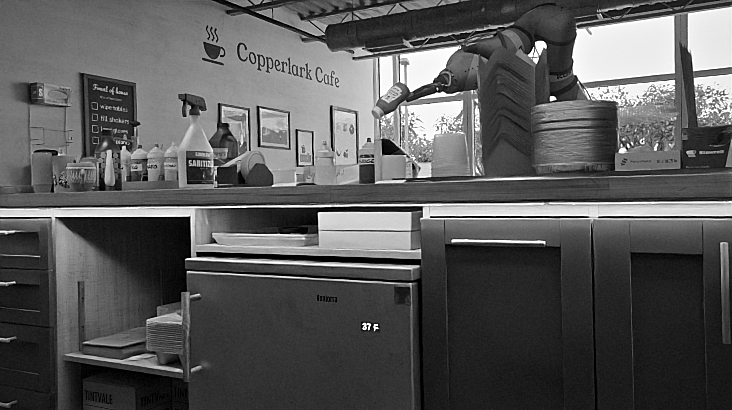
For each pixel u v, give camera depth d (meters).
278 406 1.623
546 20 2.387
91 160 2.198
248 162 1.810
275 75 6.336
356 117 7.750
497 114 1.929
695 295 1.200
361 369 1.504
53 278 2.126
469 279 1.412
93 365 2.242
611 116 1.646
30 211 2.178
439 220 1.436
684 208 1.217
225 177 1.731
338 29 5.750
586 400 1.290
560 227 1.308
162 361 1.962
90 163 2.073
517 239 1.351
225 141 2.688
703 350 1.196
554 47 2.418
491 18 5.087
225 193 1.697
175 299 2.584
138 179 2.447
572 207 1.315
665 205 1.232
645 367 1.243
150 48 4.918
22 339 2.177
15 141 3.960
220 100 5.612
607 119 1.649
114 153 2.264
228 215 1.947
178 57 5.176
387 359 1.470
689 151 1.516
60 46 4.242
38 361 2.150
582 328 1.290
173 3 5.139
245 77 5.922
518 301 1.360
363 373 1.501
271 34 6.288
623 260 1.251
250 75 5.987
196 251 1.820
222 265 1.706
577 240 1.292
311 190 1.564
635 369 1.252
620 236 1.253
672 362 1.221
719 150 1.488
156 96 4.962
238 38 5.843
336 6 6.515
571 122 1.636
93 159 2.205
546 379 1.335
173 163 2.365
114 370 2.257
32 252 2.158
